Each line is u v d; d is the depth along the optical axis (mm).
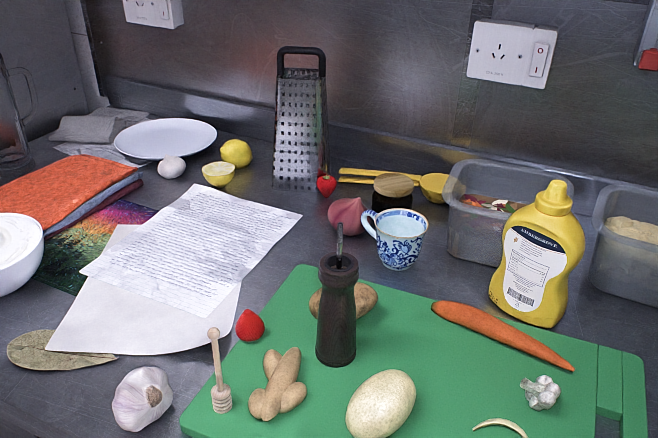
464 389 628
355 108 1067
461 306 705
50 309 745
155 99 1258
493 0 868
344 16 987
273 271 819
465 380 639
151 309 746
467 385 633
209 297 767
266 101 1149
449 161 1017
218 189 1012
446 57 944
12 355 672
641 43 734
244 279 803
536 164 958
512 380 640
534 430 585
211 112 1205
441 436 578
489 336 684
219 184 995
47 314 737
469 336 697
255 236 884
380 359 663
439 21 921
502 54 868
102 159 1052
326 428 583
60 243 867
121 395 564
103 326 718
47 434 614
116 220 922
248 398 614
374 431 548
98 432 591
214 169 999
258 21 1067
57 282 790
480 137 986
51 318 731
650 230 802
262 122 1159
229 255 846
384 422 549
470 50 887
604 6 809
